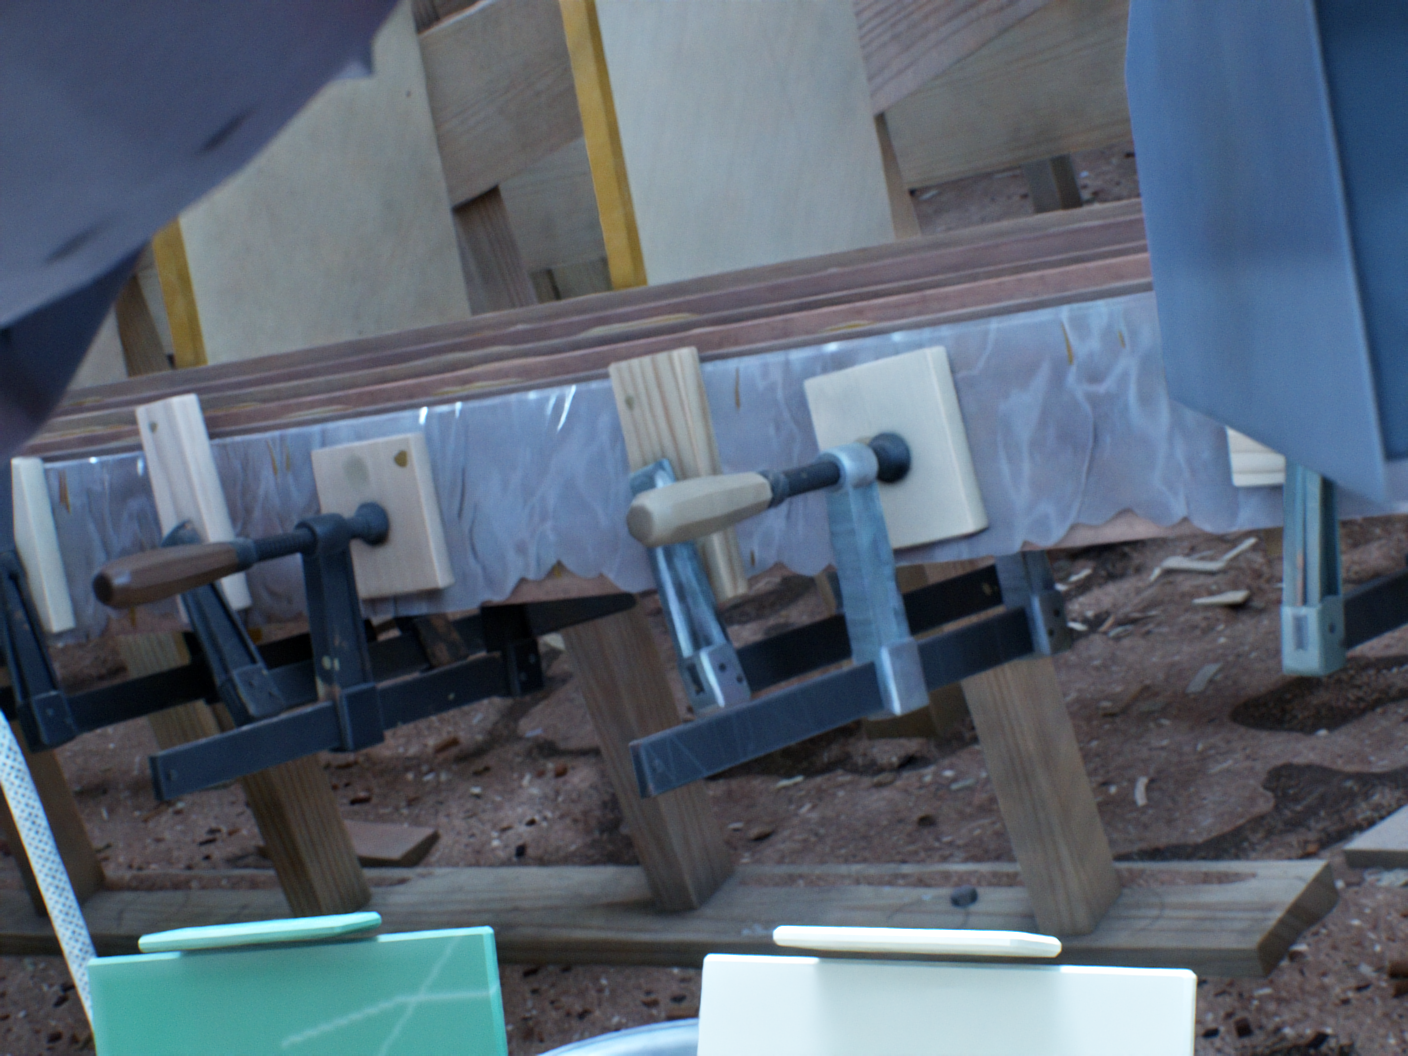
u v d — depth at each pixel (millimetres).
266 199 2271
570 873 2878
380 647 2119
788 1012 527
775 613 3580
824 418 1727
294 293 2285
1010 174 5596
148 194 79
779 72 2088
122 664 4271
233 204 2240
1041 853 2400
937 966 509
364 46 80
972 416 1689
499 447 1905
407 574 1952
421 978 574
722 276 1856
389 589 1964
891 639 1672
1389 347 96
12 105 72
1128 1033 482
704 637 1779
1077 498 1657
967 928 2489
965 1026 503
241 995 597
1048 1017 493
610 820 3107
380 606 1995
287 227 2287
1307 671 1535
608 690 2651
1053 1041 491
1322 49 99
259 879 3115
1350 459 106
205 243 2211
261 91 78
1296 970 2308
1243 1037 2251
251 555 1867
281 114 80
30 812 1206
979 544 1700
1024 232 1723
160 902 3160
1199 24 133
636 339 1872
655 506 1523
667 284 1882
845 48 2167
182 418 2059
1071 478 1657
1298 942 2347
